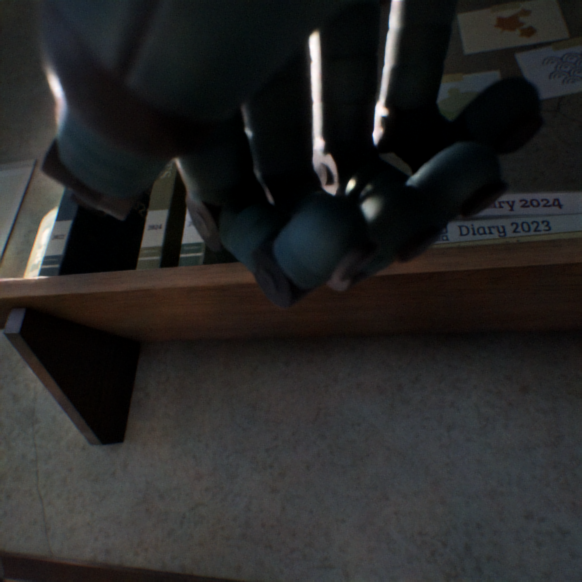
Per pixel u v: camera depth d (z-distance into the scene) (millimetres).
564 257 196
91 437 370
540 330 357
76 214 308
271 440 376
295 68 70
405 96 81
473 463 330
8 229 586
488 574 299
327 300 268
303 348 406
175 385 423
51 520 394
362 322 336
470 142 60
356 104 79
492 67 500
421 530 320
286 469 363
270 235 67
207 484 373
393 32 78
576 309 282
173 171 299
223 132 65
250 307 291
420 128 79
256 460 372
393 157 479
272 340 418
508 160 440
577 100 451
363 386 377
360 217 51
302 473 358
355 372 384
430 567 309
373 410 366
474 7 552
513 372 352
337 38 72
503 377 352
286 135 76
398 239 58
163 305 289
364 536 327
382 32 575
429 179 63
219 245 78
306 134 80
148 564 357
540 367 348
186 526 363
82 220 314
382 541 323
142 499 382
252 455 375
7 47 830
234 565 341
